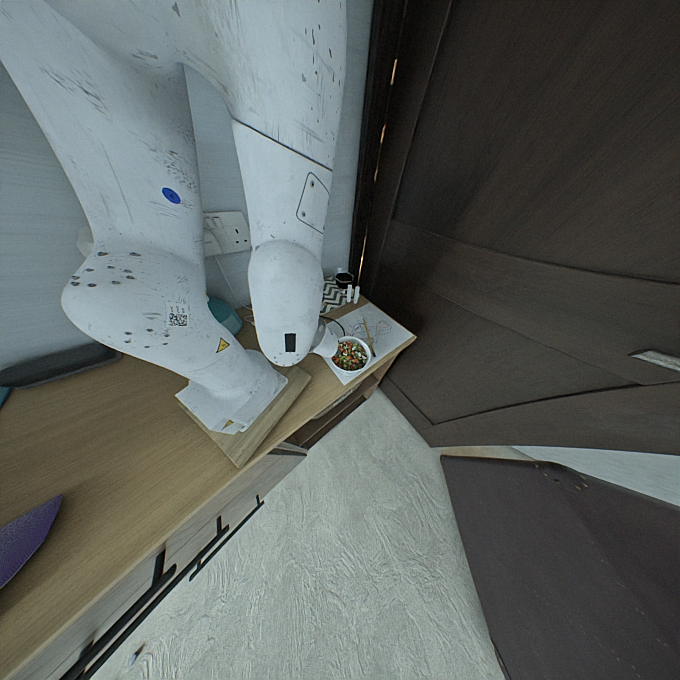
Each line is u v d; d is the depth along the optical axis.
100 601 0.270
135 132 0.164
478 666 0.707
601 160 0.307
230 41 0.097
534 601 0.583
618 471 0.829
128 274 0.154
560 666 0.552
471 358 0.569
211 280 0.475
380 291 0.782
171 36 0.095
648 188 0.295
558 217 0.342
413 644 0.709
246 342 0.474
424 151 0.449
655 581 0.440
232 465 0.300
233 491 0.361
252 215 0.148
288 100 0.106
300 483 0.916
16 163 0.291
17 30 0.142
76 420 0.354
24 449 0.332
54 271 0.353
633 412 0.386
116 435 0.335
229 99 0.113
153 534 0.263
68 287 0.143
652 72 0.279
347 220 0.606
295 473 0.940
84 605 0.242
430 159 0.444
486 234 0.413
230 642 0.707
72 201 0.318
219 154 0.355
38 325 0.389
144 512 0.275
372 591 0.750
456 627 0.732
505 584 0.649
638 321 0.332
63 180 0.307
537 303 0.393
